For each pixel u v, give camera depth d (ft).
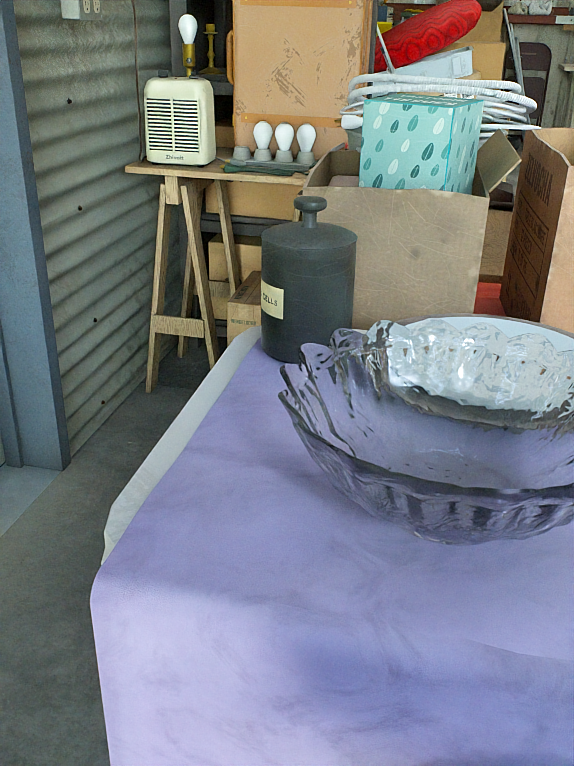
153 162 7.093
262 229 8.488
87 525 6.120
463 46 15.865
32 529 6.056
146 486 1.905
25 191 5.674
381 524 1.758
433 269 2.973
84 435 7.288
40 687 4.657
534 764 1.436
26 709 4.509
